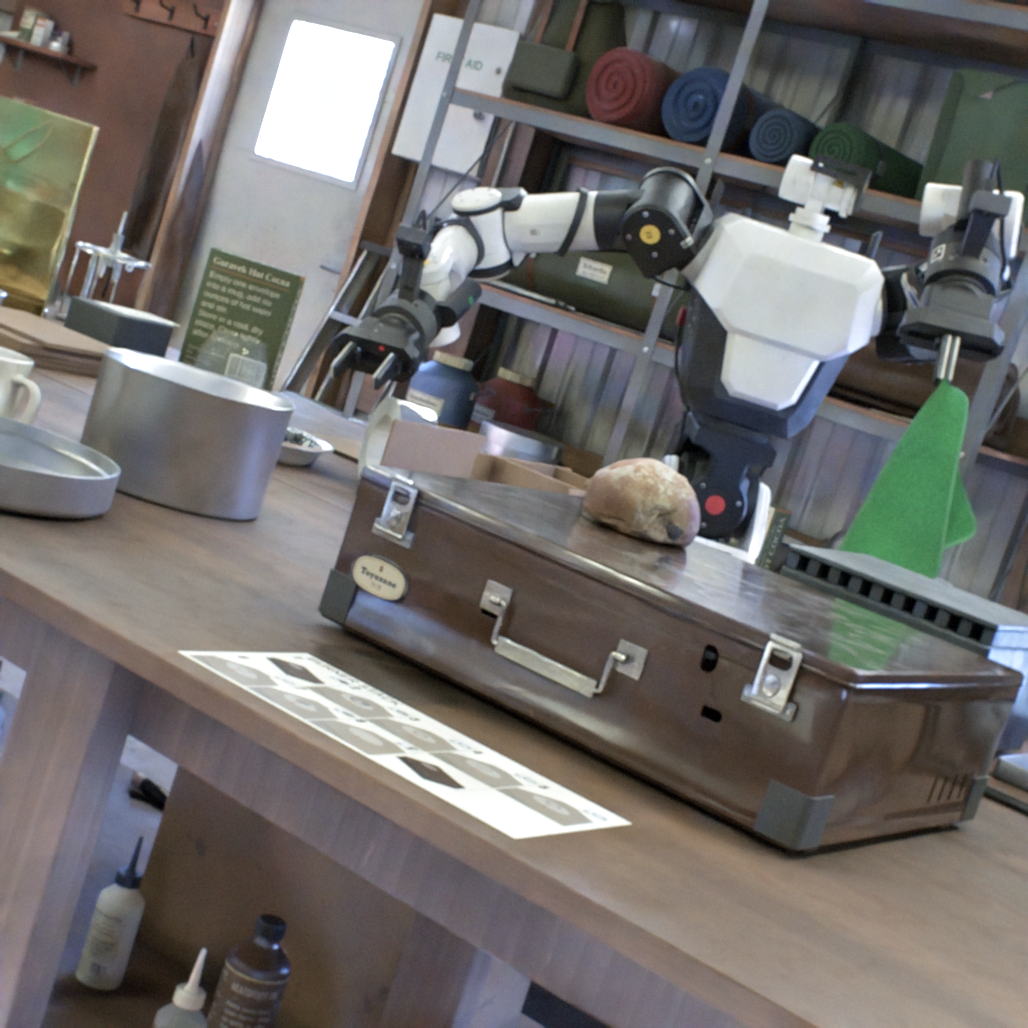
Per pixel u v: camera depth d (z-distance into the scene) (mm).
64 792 1328
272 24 6297
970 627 1669
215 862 2109
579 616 1280
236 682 1177
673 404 5269
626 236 2706
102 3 6774
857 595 1734
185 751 1312
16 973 1344
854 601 1734
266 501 1913
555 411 5354
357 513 1407
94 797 1340
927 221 2240
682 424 2833
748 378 2700
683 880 1061
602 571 1269
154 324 2726
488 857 1016
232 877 2094
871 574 1737
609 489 1476
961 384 4444
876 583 1723
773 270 2653
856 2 4528
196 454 1692
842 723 1163
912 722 1259
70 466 1647
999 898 1249
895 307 2732
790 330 2674
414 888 1181
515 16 5716
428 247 2453
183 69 6355
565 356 5501
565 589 1288
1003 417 4557
